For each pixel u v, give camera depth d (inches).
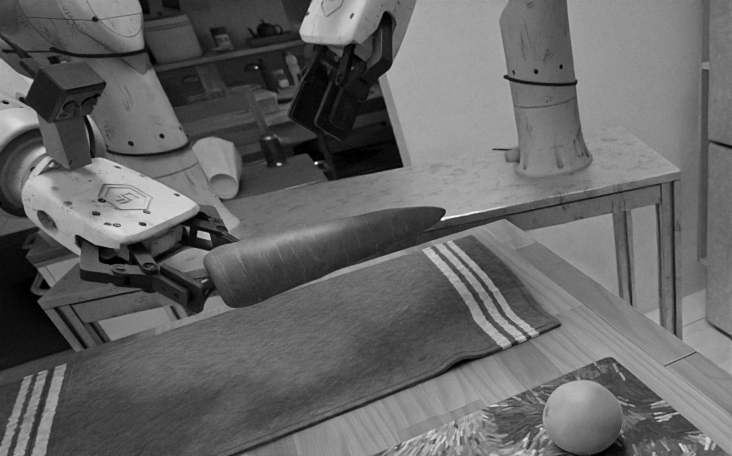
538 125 44.09
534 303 29.76
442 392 24.98
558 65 42.03
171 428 24.95
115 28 35.54
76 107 19.74
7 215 21.56
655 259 93.83
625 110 78.76
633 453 20.68
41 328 99.59
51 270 63.19
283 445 23.44
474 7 64.29
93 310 39.36
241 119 112.24
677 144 85.25
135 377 28.64
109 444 24.57
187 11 163.55
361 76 21.06
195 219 23.39
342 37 20.53
